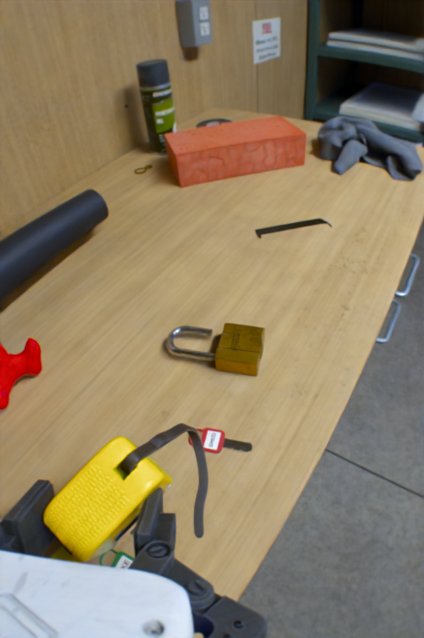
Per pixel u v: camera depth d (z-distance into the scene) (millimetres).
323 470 1153
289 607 883
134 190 660
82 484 151
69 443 336
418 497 1047
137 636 71
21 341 430
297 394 353
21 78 519
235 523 278
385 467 1132
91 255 534
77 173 711
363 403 1302
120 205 627
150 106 680
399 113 1368
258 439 326
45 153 628
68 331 434
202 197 619
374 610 841
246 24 935
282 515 279
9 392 359
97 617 76
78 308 460
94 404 363
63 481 310
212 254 510
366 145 650
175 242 536
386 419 1248
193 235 544
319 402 345
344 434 1230
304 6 1148
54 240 466
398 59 1143
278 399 351
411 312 1573
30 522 141
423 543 947
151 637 72
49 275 512
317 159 695
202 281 474
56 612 75
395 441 1188
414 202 571
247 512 283
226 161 633
